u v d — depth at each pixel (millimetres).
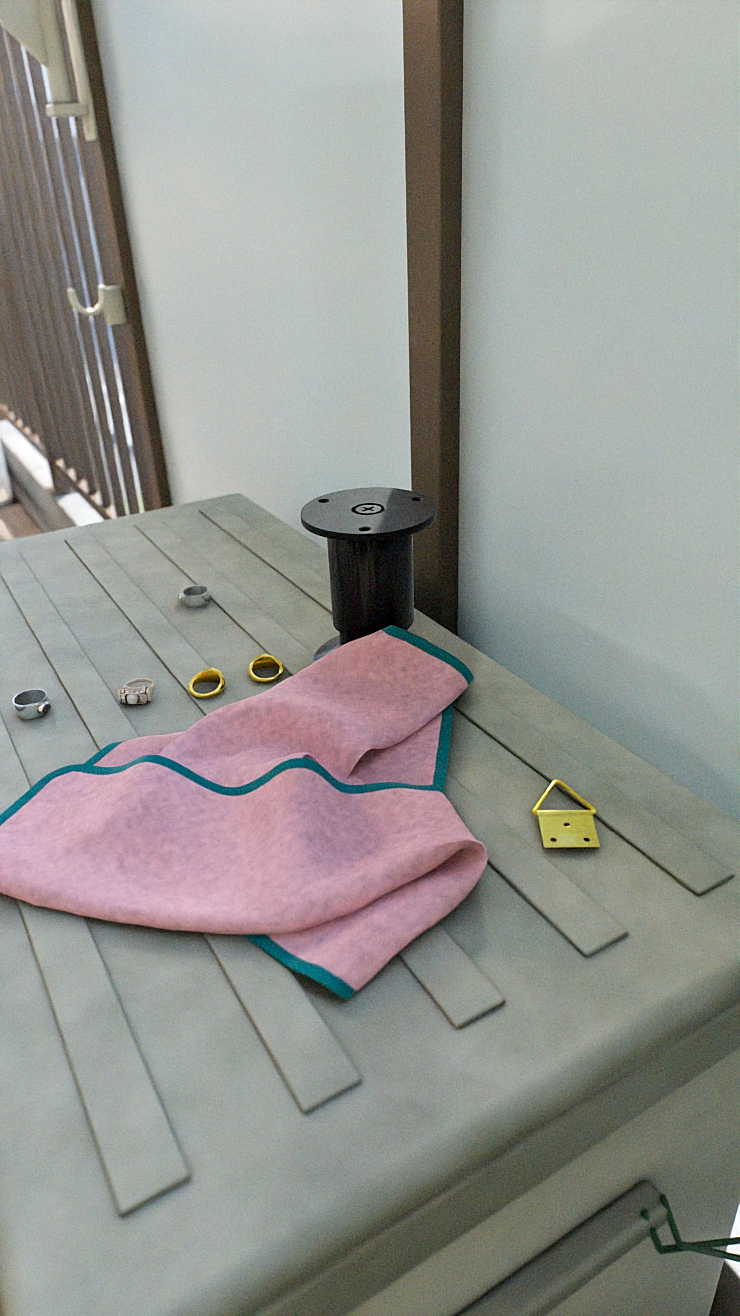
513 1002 346
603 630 553
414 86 539
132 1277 266
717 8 379
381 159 617
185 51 839
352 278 694
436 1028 337
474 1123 305
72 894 395
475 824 437
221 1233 276
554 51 461
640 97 424
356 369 728
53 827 444
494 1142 305
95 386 1507
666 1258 463
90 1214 283
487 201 536
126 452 1478
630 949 367
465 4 506
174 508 873
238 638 625
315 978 352
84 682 575
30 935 385
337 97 643
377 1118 307
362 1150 297
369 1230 284
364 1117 307
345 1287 293
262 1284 268
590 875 405
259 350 885
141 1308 259
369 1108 310
